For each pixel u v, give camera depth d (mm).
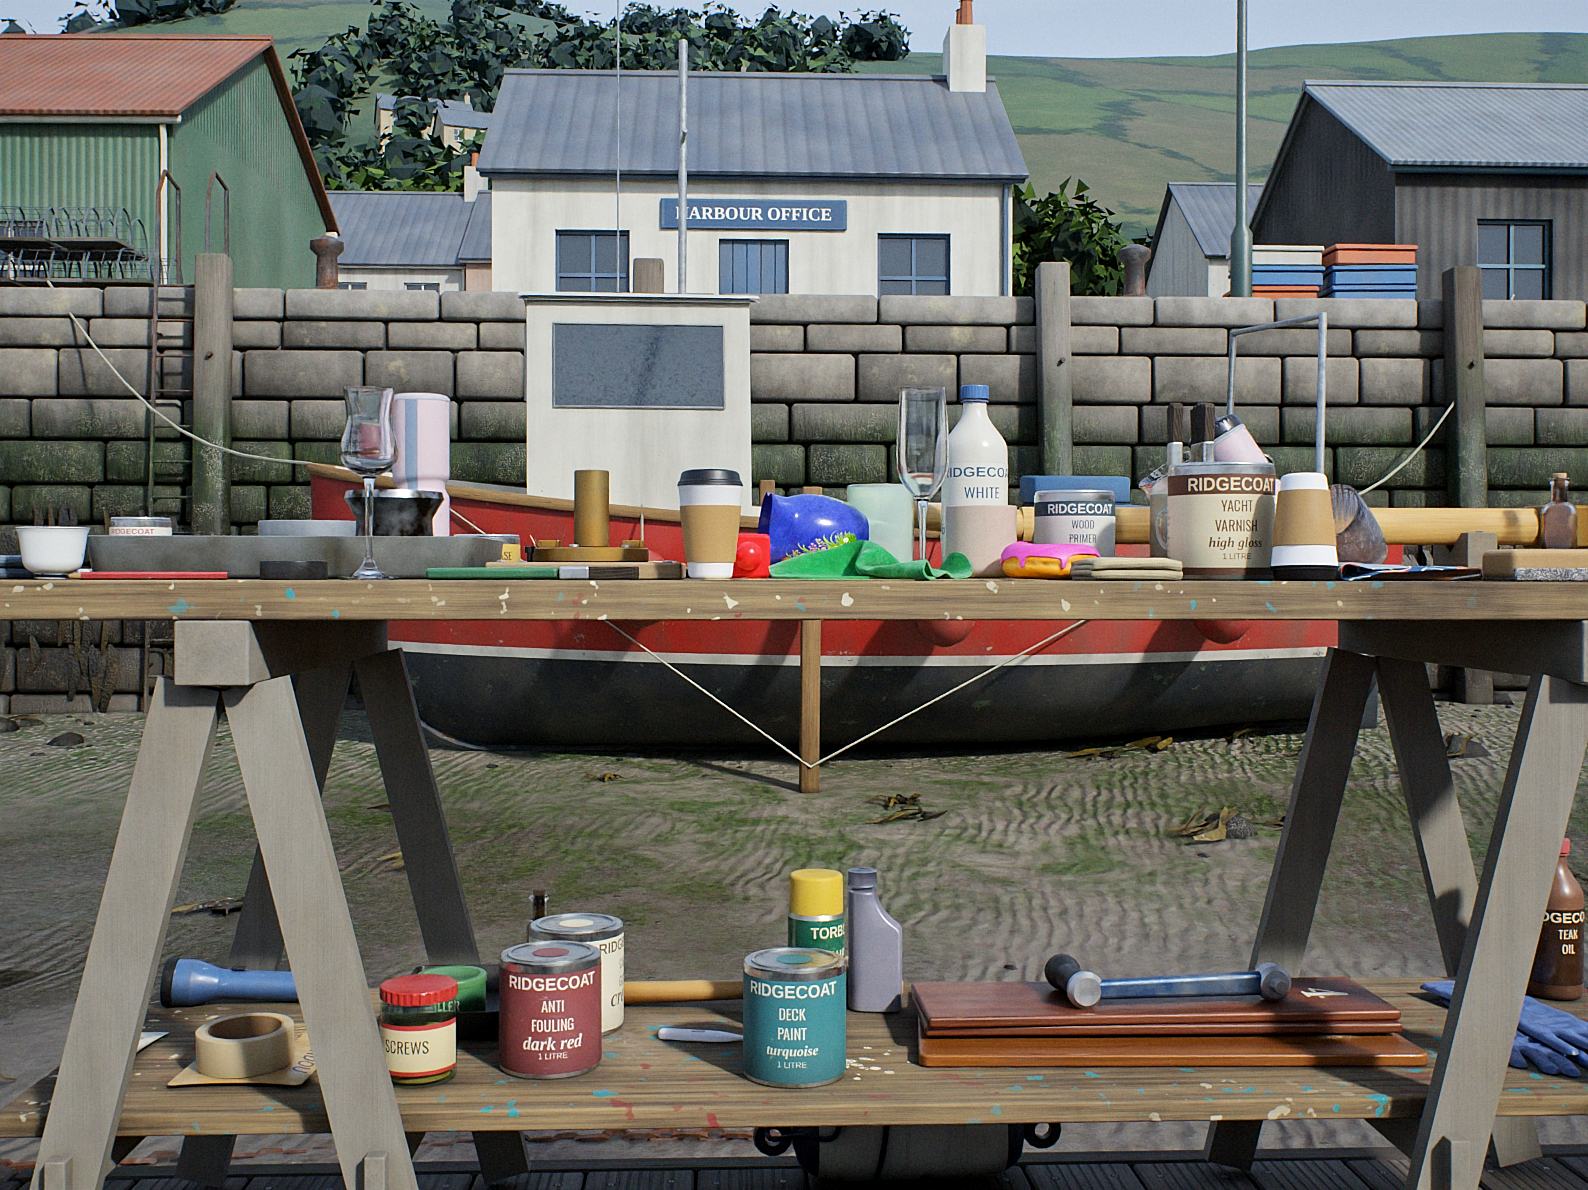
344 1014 1524
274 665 1577
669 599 1510
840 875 1808
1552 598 1548
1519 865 1575
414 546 1641
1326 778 2115
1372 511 2061
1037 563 1639
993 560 1724
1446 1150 1565
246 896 2052
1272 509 1641
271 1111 1573
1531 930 1576
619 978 1848
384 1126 1527
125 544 1618
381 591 1498
